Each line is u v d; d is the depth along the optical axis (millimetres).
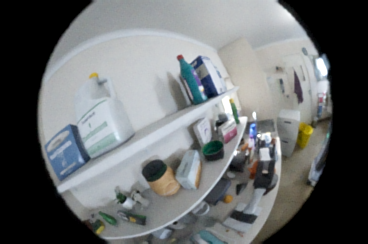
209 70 346
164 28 395
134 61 333
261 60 1038
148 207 164
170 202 193
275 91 1086
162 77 436
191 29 491
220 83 388
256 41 644
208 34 608
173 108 458
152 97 391
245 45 681
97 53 165
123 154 101
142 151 327
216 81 365
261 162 194
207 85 379
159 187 199
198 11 242
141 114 350
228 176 526
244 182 389
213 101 268
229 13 209
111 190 163
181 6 175
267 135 581
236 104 1295
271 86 1136
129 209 123
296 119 355
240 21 284
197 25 437
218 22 382
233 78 1161
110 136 132
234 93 1241
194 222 203
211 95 389
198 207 329
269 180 117
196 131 436
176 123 172
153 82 400
